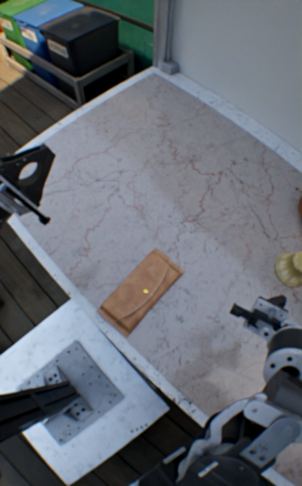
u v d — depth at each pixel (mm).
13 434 396
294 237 638
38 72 1854
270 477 438
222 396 504
